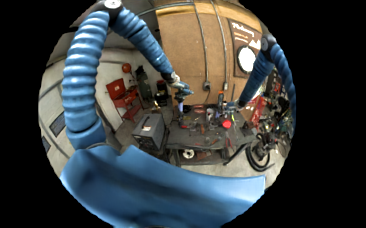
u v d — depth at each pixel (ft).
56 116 1.385
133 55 9.826
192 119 3.064
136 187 0.170
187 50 2.695
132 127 7.445
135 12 1.827
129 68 7.942
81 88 0.299
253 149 2.655
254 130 2.198
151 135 2.727
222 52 2.322
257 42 1.065
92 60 0.299
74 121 0.281
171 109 9.081
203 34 2.087
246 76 2.447
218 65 2.723
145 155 0.507
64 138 1.795
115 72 7.104
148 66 10.674
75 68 0.207
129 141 5.926
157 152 3.232
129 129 7.241
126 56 8.400
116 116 7.562
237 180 0.203
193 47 2.559
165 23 2.057
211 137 2.170
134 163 0.452
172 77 1.308
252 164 2.015
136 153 0.526
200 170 3.295
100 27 0.198
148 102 11.774
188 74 3.308
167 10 1.569
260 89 2.433
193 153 3.590
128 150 0.553
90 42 0.212
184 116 3.313
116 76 7.341
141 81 10.143
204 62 2.829
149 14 2.391
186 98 4.011
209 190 0.228
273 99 3.895
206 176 0.310
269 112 4.347
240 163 2.640
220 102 2.238
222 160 2.904
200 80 3.338
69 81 0.201
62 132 1.733
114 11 0.168
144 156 0.500
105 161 0.358
